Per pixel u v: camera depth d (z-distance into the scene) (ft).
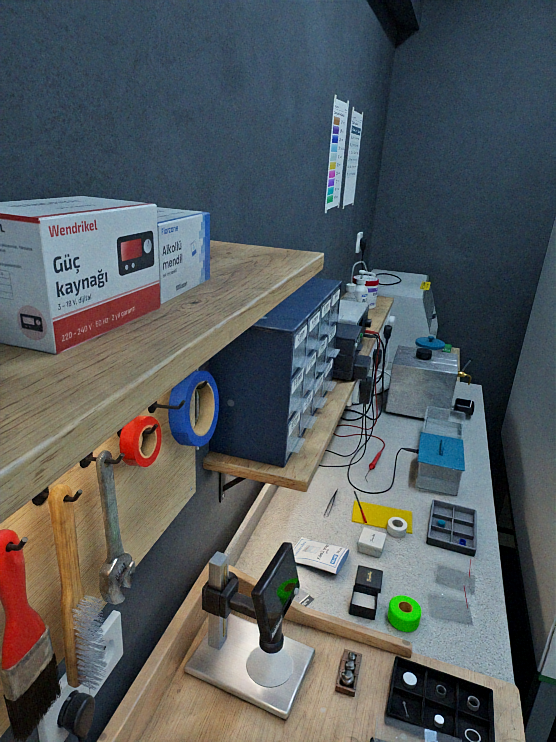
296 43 3.553
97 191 1.824
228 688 2.823
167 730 2.660
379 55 6.608
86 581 2.072
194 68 2.320
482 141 7.815
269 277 1.896
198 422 2.659
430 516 4.330
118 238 1.235
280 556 2.748
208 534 3.486
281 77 3.383
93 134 1.759
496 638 3.357
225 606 2.830
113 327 1.277
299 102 3.825
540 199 7.855
